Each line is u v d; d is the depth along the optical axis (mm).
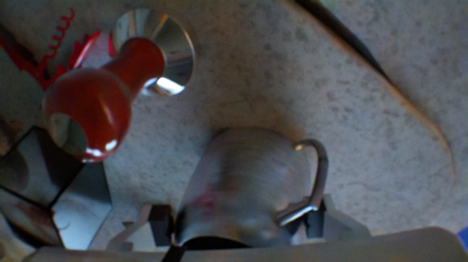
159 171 275
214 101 226
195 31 200
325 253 133
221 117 232
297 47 193
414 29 175
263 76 208
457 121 198
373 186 235
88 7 207
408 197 233
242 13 189
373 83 194
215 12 192
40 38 229
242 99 221
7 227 460
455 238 128
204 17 195
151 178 282
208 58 210
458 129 201
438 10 165
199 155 255
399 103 197
